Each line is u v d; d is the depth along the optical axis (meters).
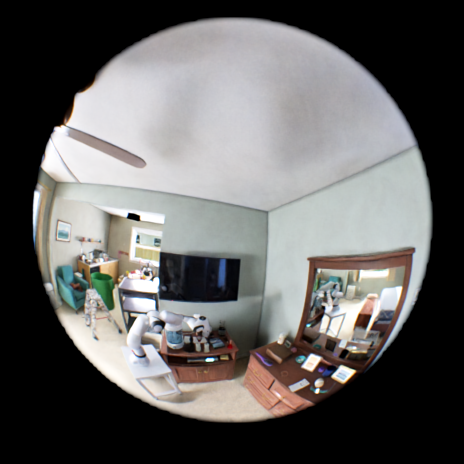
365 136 0.277
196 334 0.996
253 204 1.556
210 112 0.417
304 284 0.972
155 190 1.260
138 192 1.179
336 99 0.202
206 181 1.067
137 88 0.192
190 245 1.317
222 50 0.120
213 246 1.411
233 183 1.079
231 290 1.277
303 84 0.211
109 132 0.355
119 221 3.189
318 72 0.125
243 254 1.527
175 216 1.312
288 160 0.697
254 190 1.179
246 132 0.532
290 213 1.350
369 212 0.498
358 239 0.572
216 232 1.456
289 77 0.202
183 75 0.212
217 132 0.541
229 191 1.244
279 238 1.473
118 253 2.945
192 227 1.363
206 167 0.860
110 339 0.533
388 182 0.314
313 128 0.411
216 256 1.401
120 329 0.903
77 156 0.343
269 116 0.416
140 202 1.175
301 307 0.907
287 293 1.142
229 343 0.871
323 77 0.136
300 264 1.087
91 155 0.448
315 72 0.132
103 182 0.925
